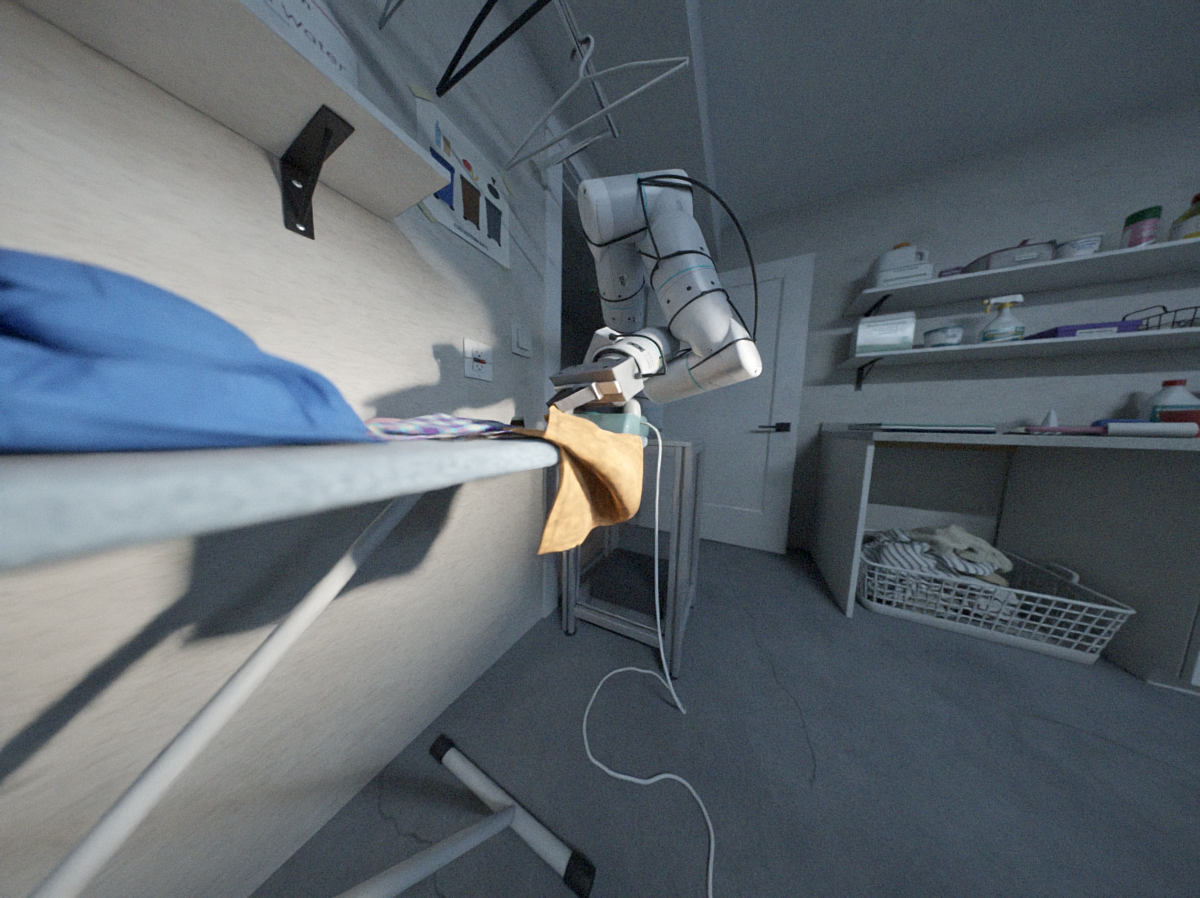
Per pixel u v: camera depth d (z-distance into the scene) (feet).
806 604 3.166
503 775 1.567
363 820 1.379
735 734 1.802
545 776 1.566
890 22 2.374
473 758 1.644
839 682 2.191
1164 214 2.914
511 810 1.365
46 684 0.778
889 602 3.204
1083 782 1.591
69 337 0.297
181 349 0.353
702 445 2.713
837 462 3.578
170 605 0.943
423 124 1.536
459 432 0.834
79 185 0.770
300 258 1.157
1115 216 3.048
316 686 1.299
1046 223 3.261
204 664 1.013
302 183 1.135
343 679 1.390
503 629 2.375
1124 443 2.027
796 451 4.581
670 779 1.565
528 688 2.087
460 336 1.828
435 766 1.601
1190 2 2.231
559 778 1.559
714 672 2.258
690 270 1.250
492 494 2.163
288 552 1.186
